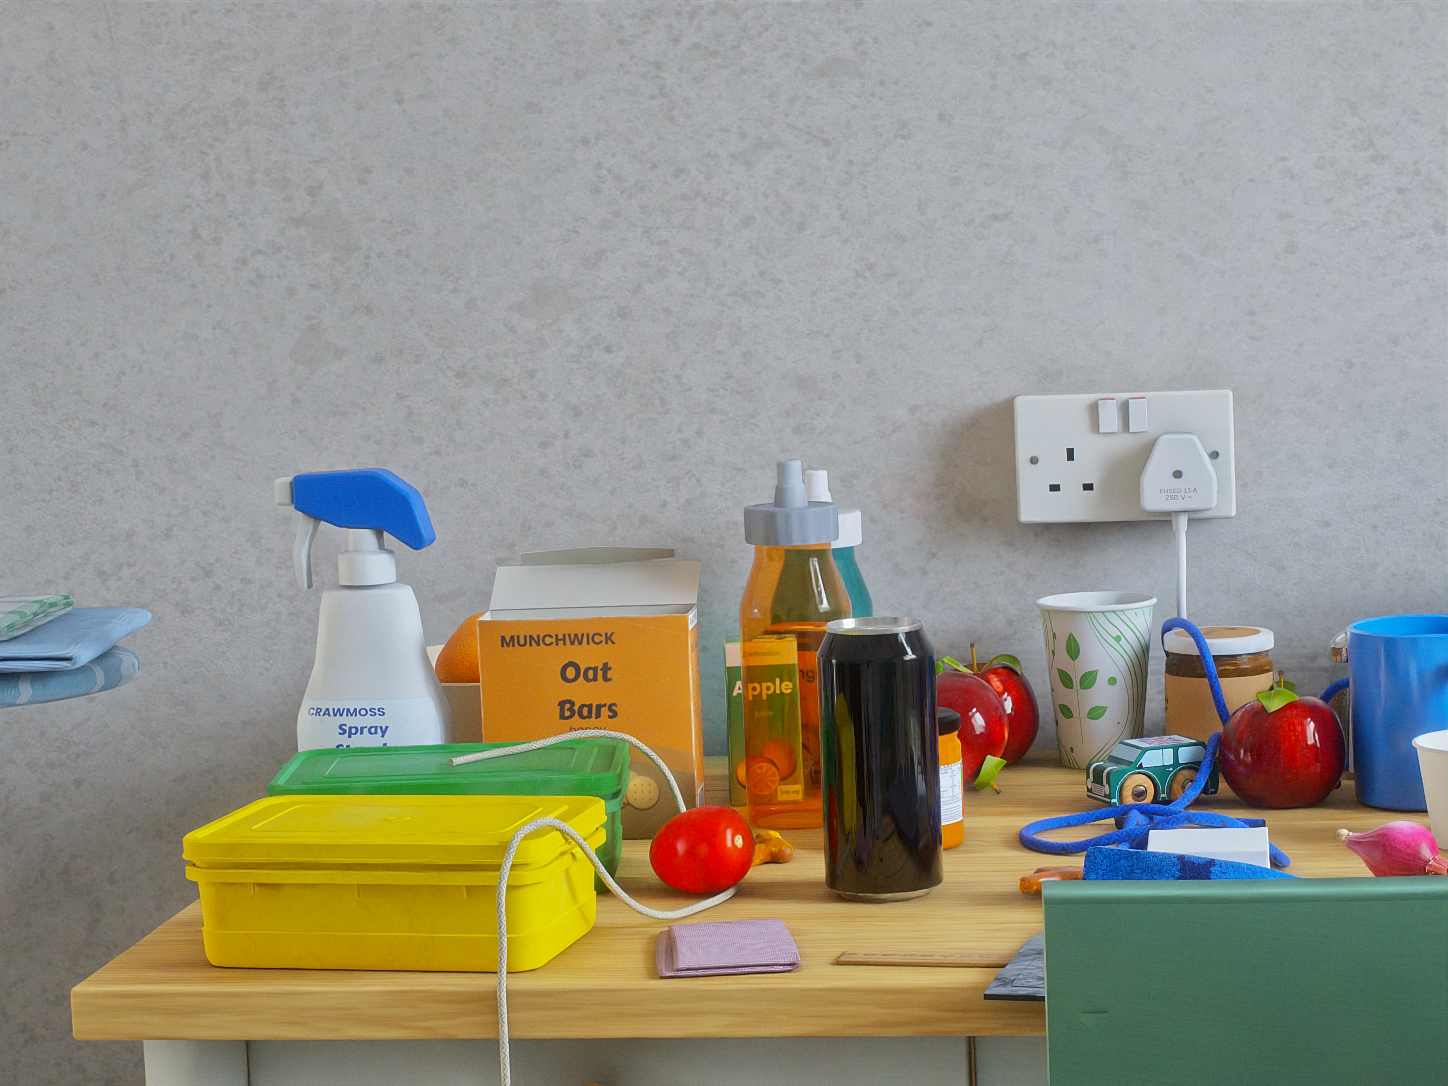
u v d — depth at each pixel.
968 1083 1.867
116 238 2.586
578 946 1.942
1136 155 2.474
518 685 2.235
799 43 2.499
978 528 2.518
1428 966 1.386
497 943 1.880
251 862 1.908
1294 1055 1.397
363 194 2.556
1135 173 2.476
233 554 2.599
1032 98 2.480
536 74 2.529
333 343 2.571
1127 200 2.478
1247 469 2.487
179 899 2.634
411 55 2.540
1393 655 2.205
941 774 2.151
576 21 2.520
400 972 1.897
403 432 2.571
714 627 2.553
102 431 2.603
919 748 2.011
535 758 2.131
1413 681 2.202
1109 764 2.268
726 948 1.887
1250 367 2.479
